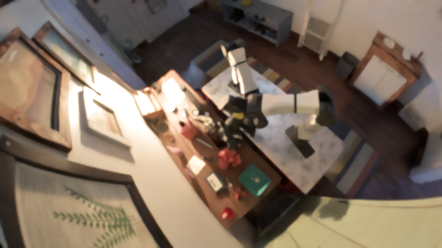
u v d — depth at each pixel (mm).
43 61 307
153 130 1071
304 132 627
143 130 884
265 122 647
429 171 805
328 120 446
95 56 879
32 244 64
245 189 801
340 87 1790
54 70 356
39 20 346
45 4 414
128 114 839
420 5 550
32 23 287
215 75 2249
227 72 1121
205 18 3035
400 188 1105
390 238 158
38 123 200
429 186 937
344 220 362
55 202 154
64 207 166
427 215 106
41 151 177
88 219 196
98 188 278
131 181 401
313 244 391
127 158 509
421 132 1216
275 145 838
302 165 762
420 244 80
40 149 189
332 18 1521
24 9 226
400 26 885
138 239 264
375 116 1527
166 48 2824
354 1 1142
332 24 1539
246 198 779
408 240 113
